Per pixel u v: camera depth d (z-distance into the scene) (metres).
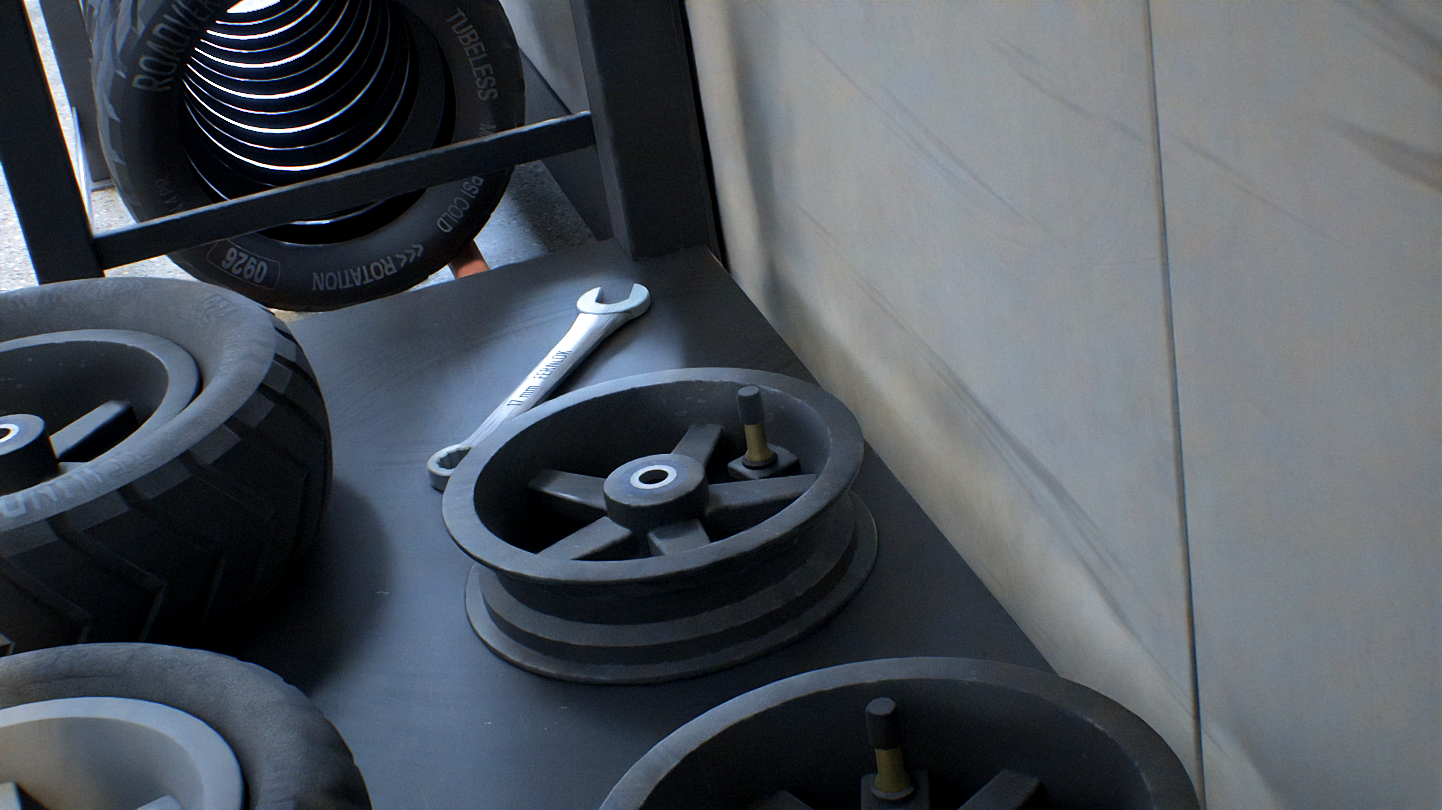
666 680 0.857
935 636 0.857
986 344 0.929
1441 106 0.540
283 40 1.979
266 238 1.510
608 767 0.815
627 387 0.977
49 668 0.812
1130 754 0.671
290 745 0.743
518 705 0.859
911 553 0.913
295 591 0.962
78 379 1.044
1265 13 0.615
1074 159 0.781
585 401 0.972
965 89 0.870
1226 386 0.708
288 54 1.932
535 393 1.080
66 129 2.283
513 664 0.884
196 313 1.026
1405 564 0.622
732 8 1.191
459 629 0.914
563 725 0.843
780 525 0.854
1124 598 0.850
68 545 0.868
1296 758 0.731
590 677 0.863
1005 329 0.901
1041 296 0.850
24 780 0.797
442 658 0.897
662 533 0.898
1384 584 0.638
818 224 1.139
